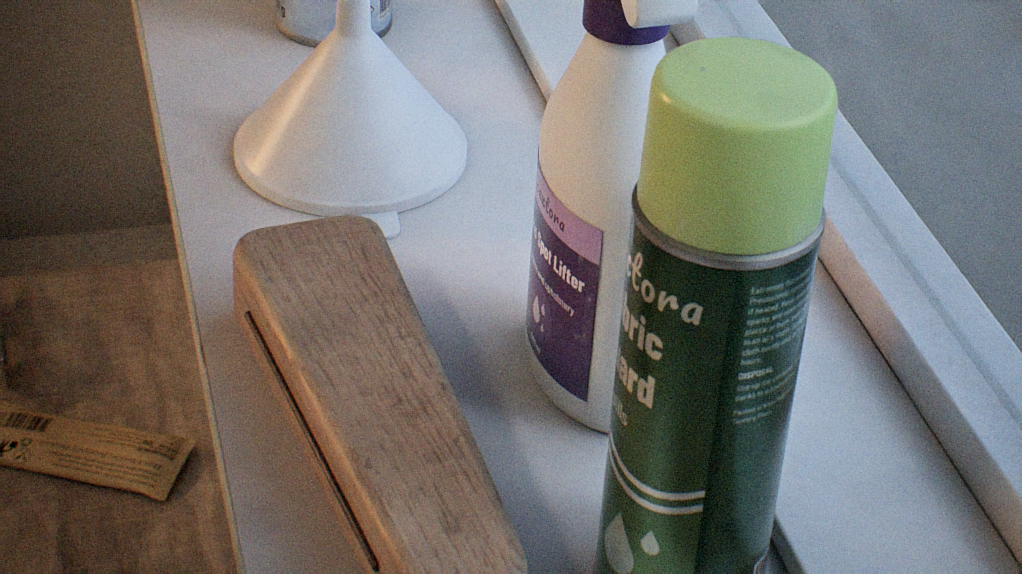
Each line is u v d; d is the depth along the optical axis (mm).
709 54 628
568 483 773
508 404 812
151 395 1546
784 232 616
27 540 1397
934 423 803
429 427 731
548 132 770
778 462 680
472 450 723
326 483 740
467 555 675
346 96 921
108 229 1833
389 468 710
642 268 635
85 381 1554
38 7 1694
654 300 635
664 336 638
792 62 629
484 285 883
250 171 932
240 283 817
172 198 920
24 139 1756
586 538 747
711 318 627
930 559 738
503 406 810
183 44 1047
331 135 919
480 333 852
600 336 773
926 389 808
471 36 1085
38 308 1628
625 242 747
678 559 682
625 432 671
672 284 626
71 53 1726
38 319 1616
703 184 605
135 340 1604
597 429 799
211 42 1052
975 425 774
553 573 729
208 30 1063
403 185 927
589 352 779
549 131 769
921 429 804
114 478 1443
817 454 784
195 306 850
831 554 735
